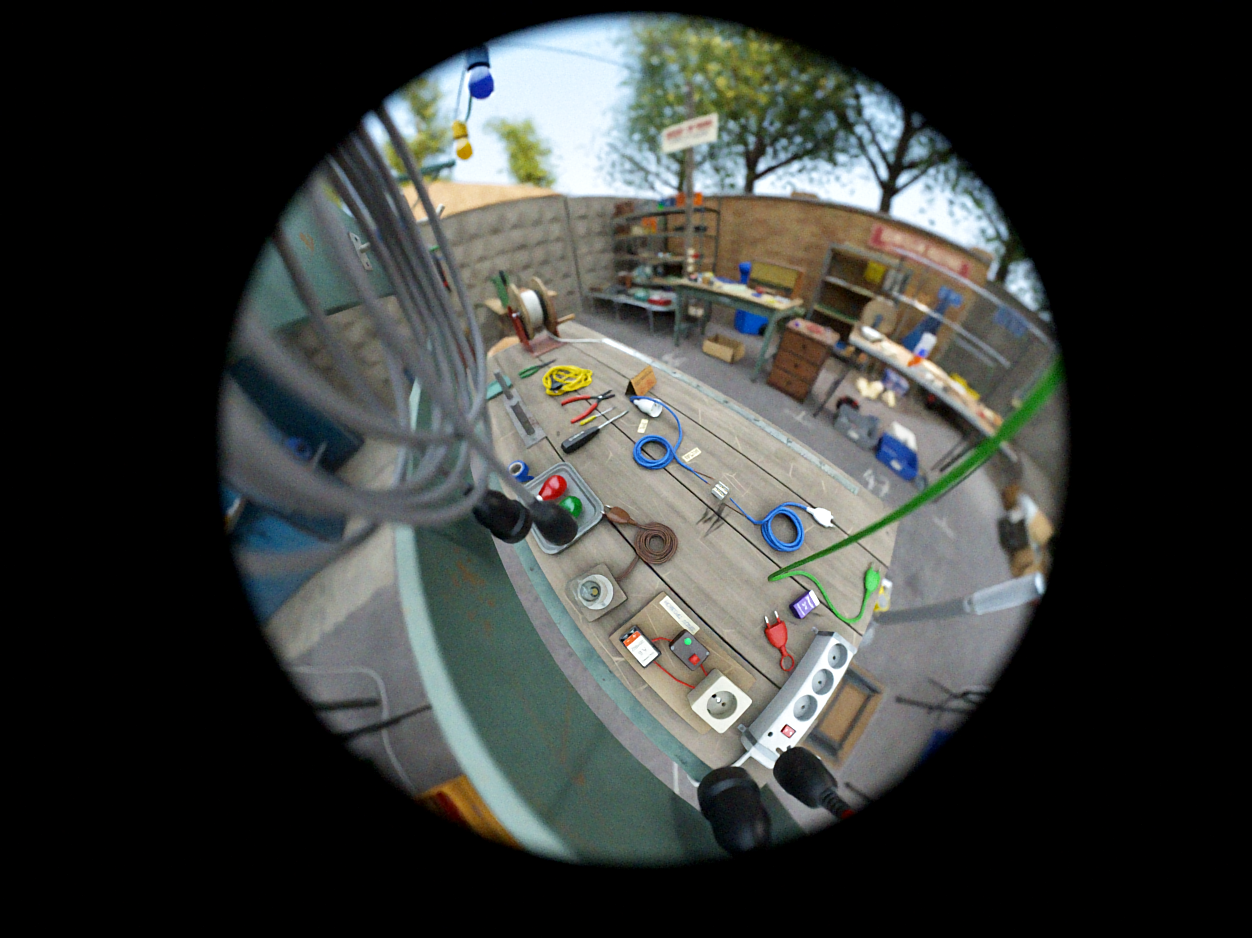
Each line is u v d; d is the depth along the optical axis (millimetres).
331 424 1255
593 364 745
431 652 54
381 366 1759
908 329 1547
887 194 1581
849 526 325
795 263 2258
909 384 1830
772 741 113
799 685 160
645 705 188
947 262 767
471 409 117
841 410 1576
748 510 377
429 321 94
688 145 1000
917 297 1267
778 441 479
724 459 456
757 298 1456
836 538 316
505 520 170
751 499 391
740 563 316
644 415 556
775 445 472
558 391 633
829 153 1694
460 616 87
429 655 53
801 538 317
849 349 2099
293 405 792
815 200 1480
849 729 302
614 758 67
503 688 69
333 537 818
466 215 1511
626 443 499
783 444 472
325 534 749
